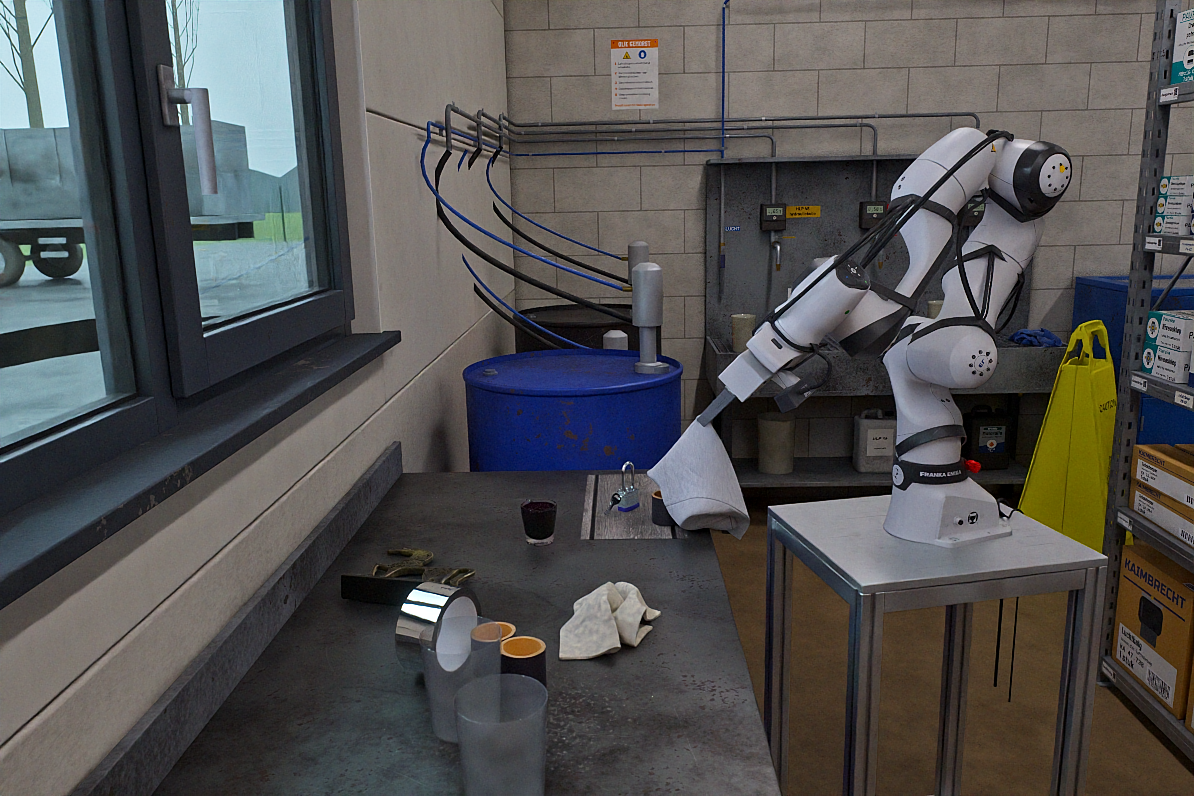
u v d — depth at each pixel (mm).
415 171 2265
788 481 4062
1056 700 2690
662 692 1082
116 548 905
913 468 1627
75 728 833
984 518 1655
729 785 910
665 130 4122
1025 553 1575
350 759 966
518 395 2203
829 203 4203
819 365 3871
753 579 3577
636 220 4263
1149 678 2546
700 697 1070
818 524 1734
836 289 1369
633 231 4274
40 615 786
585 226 4274
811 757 2445
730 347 4155
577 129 4183
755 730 1002
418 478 1933
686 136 4123
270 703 1077
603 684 1103
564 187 4239
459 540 1577
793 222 4224
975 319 1528
